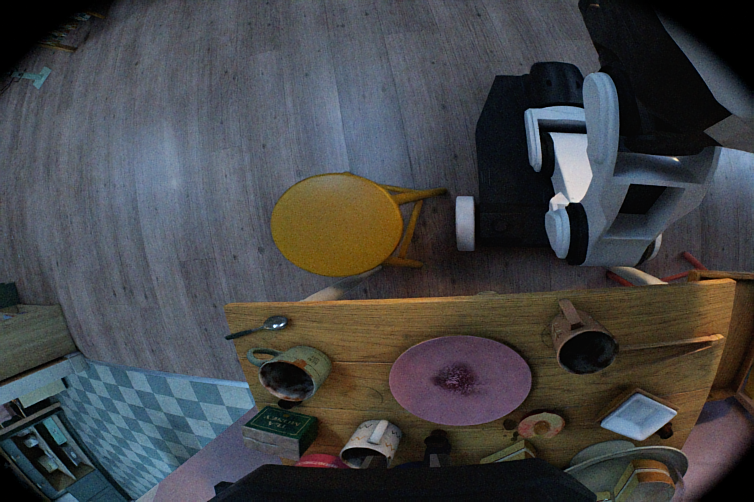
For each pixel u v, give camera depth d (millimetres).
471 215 1017
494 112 949
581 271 1155
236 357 1577
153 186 1483
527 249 1185
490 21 992
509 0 937
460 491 86
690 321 443
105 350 1850
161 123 1405
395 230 821
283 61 1213
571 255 618
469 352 528
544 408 534
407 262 1125
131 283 1646
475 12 991
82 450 2365
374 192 812
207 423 1766
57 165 1649
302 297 1421
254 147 1327
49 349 1747
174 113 1378
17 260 1972
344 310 574
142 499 656
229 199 1402
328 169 1281
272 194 1353
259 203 1374
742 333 642
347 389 609
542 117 777
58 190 1680
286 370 617
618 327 478
